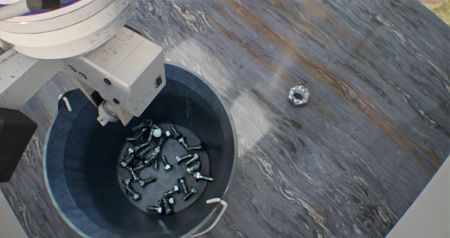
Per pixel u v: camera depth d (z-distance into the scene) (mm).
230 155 468
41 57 162
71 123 506
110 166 646
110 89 213
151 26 812
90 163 569
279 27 810
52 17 132
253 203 656
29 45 146
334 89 748
